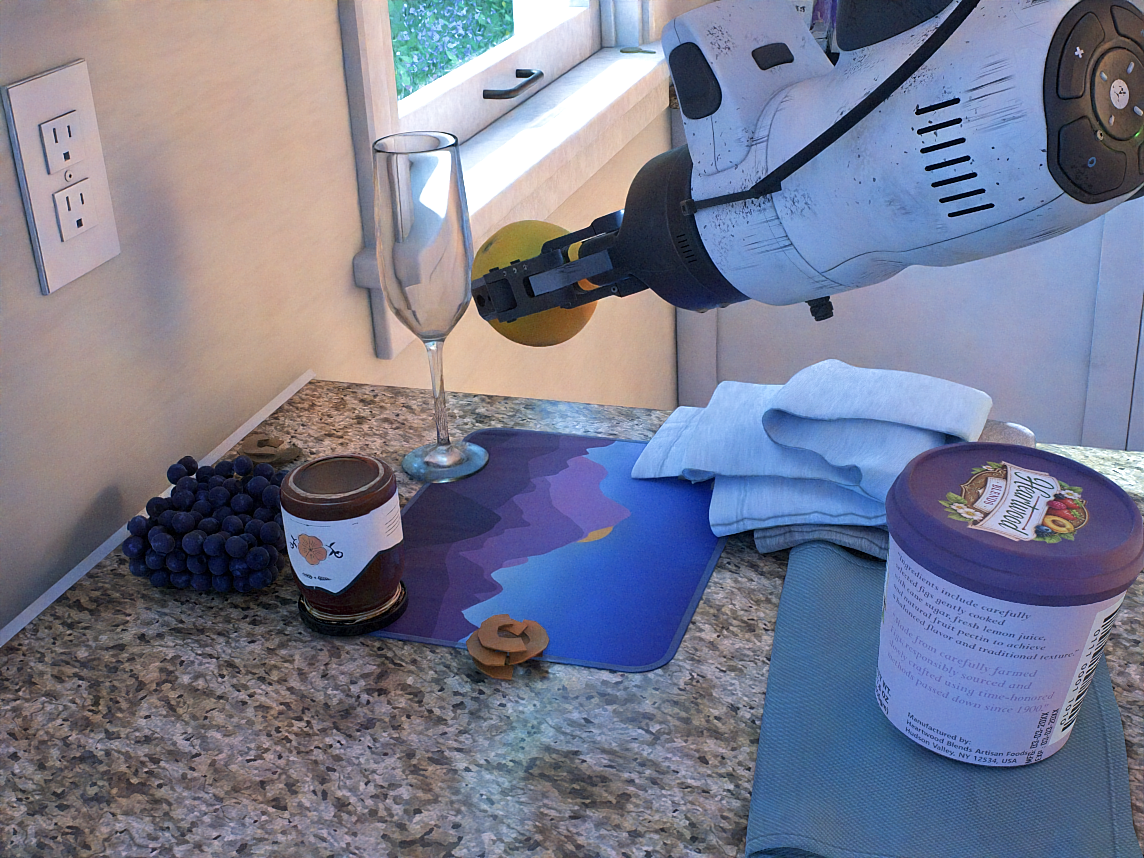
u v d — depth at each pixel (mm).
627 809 657
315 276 1123
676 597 813
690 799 661
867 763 673
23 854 648
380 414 1056
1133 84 504
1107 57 495
